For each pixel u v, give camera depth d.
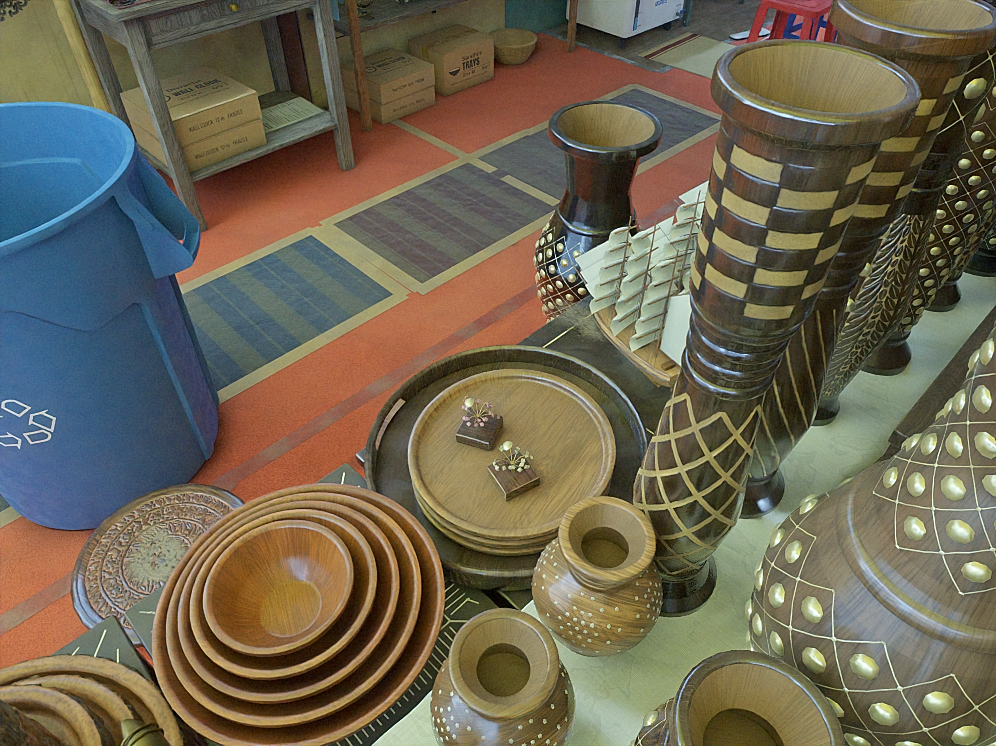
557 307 1.532
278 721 0.716
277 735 0.734
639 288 1.067
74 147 1.547
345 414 1.908
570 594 0.654
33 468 1.456
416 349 2.094
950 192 0.817
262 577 0.858
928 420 0.760
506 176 2.817
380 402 1.941
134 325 1.416
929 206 0.718
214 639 0.774
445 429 1.010
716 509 0.630
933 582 0.358
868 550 0.387
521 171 2.846
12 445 1.399
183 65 2.719
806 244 0.430
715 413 0.559
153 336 1.478
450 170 2.851
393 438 1.073
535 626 0.574
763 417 0.734
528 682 0.560
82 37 2.119
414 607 0.805
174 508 1.299
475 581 0.895
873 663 0.386
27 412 1.347
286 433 1.861
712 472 0.598
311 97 3.199
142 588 1.184
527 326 2.168
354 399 1.947
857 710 0.400
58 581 1.550
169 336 1.513
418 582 0.827
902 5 0.532
